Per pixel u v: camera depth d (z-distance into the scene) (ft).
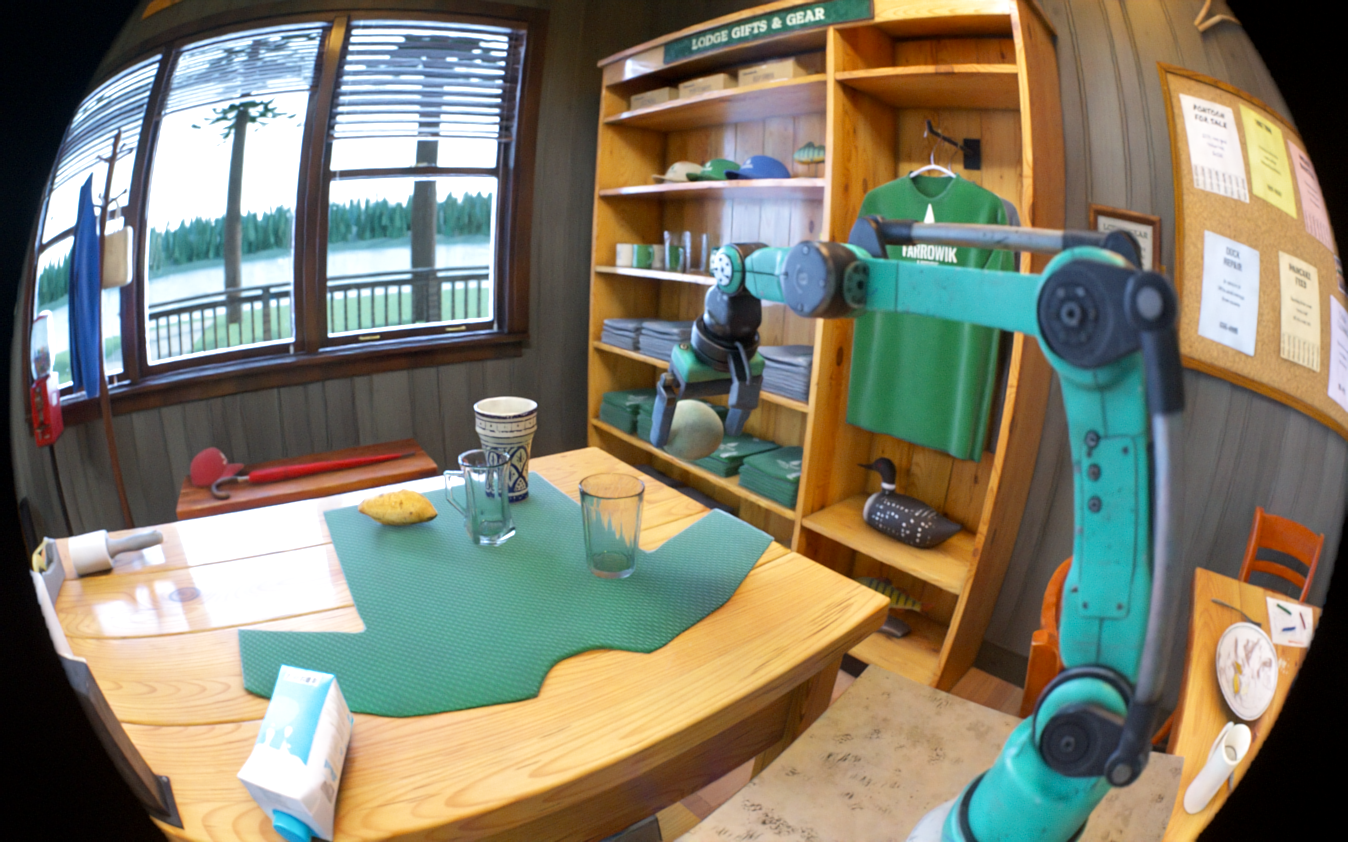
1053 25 3.646
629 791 1.611
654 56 6.555
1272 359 2.603
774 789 1.313
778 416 7.403
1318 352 1.958
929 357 4.699
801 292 1.256
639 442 7.799
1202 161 2.880
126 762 0.388
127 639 1.051
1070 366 0.727
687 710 1.483
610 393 8.535
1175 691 3.377
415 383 7.699
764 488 6.249
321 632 1.553
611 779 1.292
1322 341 1.875
